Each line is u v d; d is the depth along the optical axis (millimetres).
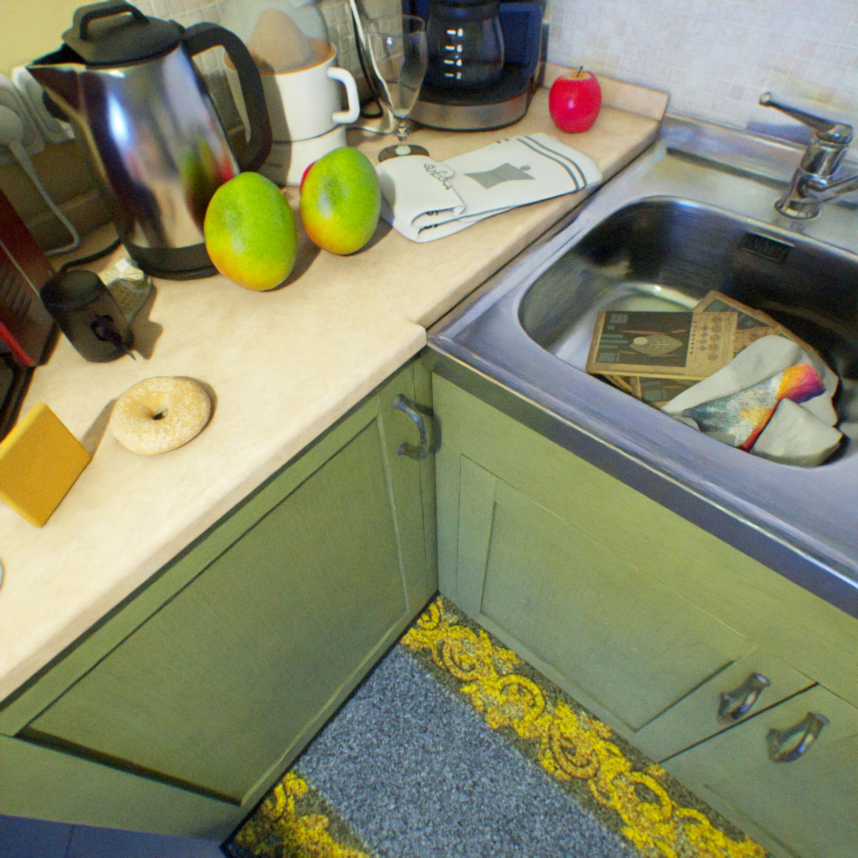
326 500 670
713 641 661
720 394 693
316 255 681
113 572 431
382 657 1245
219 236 556
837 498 500
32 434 429
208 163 577
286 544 648
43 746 484
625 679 907
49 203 666
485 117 849
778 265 792
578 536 711
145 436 480
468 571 1040
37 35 600
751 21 750
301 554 688
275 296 634
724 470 520
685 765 946
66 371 565
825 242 743
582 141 853
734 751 799
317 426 538
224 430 514
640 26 837
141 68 504
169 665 585
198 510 467
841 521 485
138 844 1052
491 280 691
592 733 1144
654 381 745
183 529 462
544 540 792
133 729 592
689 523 558
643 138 870
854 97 731
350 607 905
